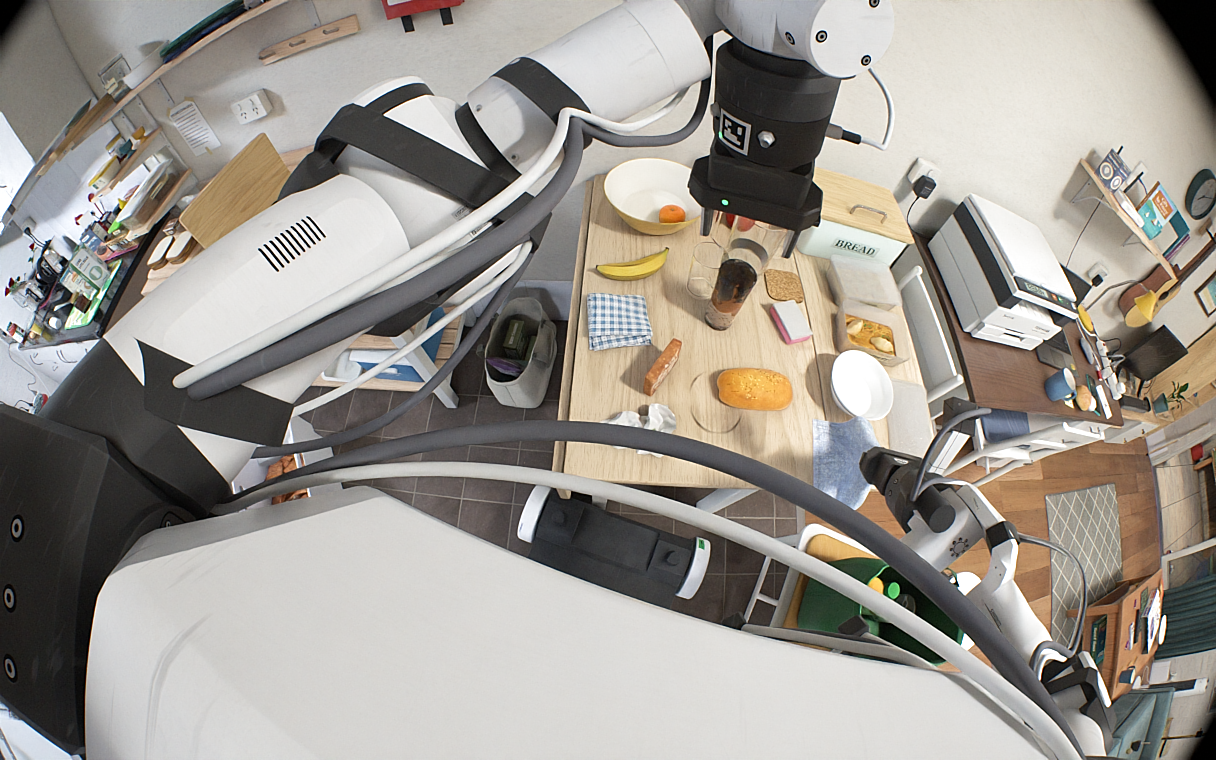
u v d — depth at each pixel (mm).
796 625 843
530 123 189
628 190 935
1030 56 326
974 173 716
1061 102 367
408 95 166
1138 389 995
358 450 149
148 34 333
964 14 345
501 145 197
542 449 1502
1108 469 1342
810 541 922
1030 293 607
